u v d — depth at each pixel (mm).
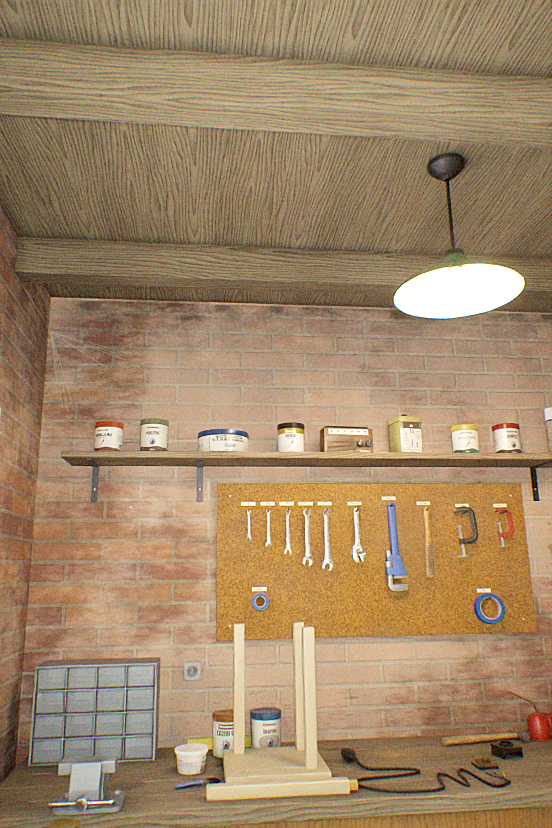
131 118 1418
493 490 2602
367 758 2083
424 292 1804
